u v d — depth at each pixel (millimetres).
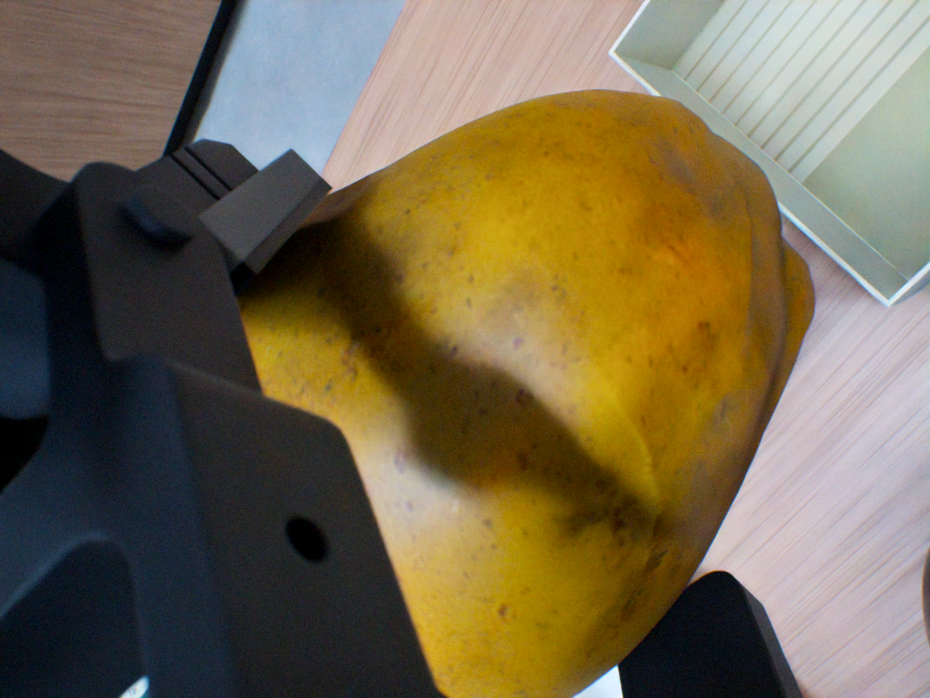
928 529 320
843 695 345
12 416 60
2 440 61
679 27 331
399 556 88
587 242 86
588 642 96
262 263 72
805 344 339
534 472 83
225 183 88
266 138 1673
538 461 83
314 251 98
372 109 456
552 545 85
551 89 392
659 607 105
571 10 382
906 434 321
